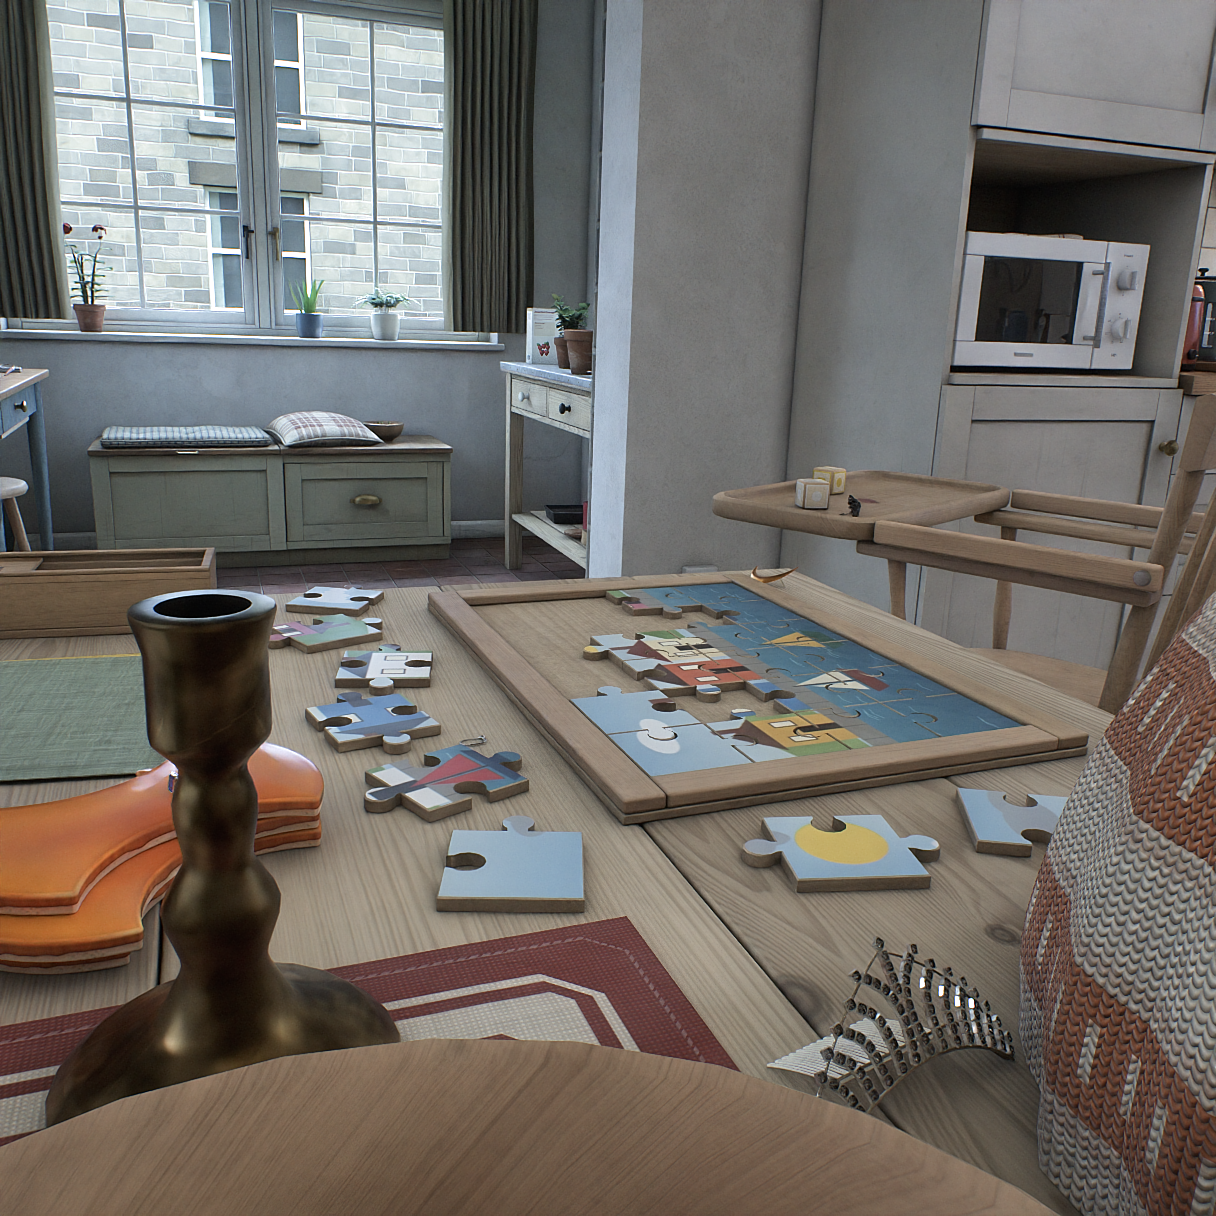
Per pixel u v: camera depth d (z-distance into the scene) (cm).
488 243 450.8
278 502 414.2
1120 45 204.1
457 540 483.4
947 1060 34.8
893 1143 18.9
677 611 82.7
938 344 210.5
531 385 388.6
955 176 203.1
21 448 420.1
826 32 240.8
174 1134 19.2
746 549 271.3
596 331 267.7
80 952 36.5
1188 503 105.1
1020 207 269.3
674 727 59.2
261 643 28.5
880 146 224.5
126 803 43.7
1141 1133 25.9
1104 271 220.4
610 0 246.8
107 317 433.1
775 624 80.1
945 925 42.7
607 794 51.6
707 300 251.1
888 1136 19.0
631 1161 20.3
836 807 52.8
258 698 28.8
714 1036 35.2
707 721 62.0
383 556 437.8
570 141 462.7
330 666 70.6
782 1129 19.7
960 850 48.9
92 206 422.8
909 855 46.9
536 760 57.0
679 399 254.9
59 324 426.7
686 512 263.0
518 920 42.0
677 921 42.3
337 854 46.5
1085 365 228.8
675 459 258.4
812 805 52.9
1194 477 104.1
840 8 235.2
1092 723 65.5
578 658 72.4
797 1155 19.5
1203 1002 24.1
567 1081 20.7
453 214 445.1
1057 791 55.6
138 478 395.8
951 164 204.0
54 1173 18.1
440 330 479.3
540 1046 20.9
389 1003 36.2
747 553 271.7
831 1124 19.4
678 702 64.9
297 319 446.3
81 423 425.2
